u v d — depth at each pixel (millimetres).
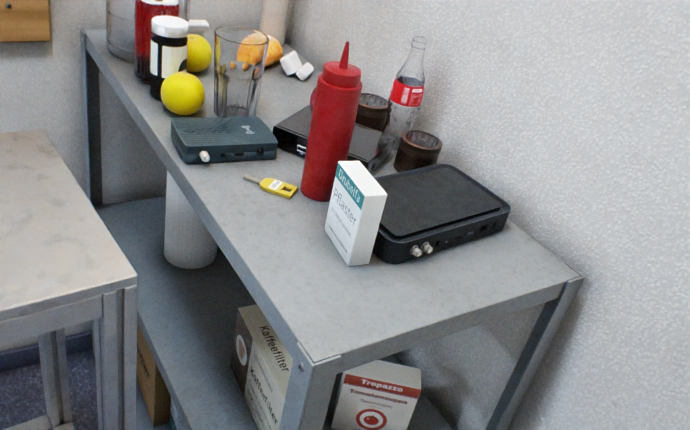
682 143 673
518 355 925
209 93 1025
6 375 1509
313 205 797
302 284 659
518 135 860
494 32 868
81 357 1602
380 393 945
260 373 931
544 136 824
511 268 764
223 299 1199
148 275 1216
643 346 750
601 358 803
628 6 700
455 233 764
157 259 1261
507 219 865
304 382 584
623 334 771
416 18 999
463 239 785
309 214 777
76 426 1433
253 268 666
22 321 667
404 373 953
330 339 598
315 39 1264
